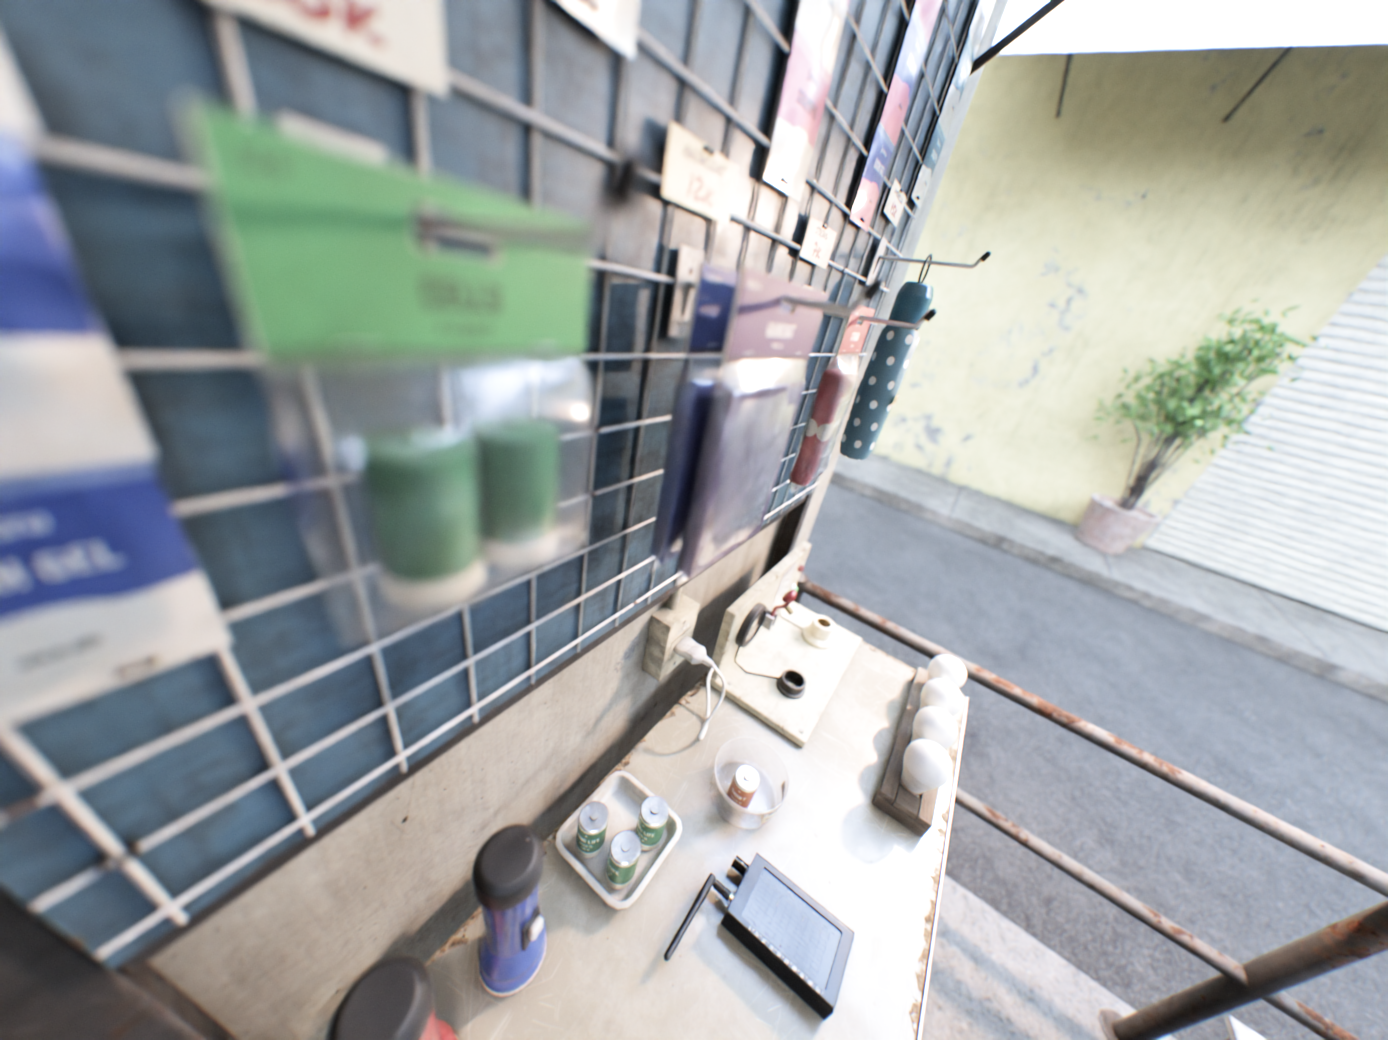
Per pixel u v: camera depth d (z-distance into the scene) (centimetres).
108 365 12.4
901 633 109.6
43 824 16.0
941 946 121.8
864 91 39.7
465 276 12.9
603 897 45.7
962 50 54.7
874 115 43.6
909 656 227.2
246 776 21.2
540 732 51.0
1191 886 150.7
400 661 25.6
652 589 48.5
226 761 20.2
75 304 11.5
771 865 50.7
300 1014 38.3
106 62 10.9
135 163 11.5
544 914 45.2
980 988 115.5
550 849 50.2
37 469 12.2
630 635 59.4
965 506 411.4
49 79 10.4
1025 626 274.4
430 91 16.0
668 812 50.3
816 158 38.5
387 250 11.1
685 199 27.2
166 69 11.6
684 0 22.5
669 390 35.5
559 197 21.6
